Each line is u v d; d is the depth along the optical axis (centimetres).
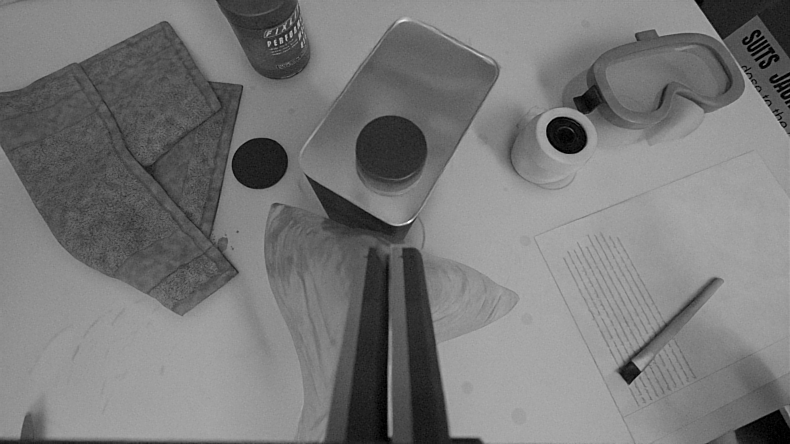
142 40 38.9
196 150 35.7
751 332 33.4
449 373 31.4
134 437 29.0
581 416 30.9
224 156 35.6
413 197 15.7
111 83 37.3
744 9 75.6
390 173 14.0
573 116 32.1
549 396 31.2
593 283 34.0
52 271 32.3
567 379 31.6
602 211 36.1
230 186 35.2
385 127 14.5
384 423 5.2
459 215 35.4
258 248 33.7
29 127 34.4
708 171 37.8
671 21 43.3
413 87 17.3
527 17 42.5
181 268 31.4
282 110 37.8
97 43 39.1
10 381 29.8
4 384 29.7
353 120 16.7
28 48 38.5
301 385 30.6
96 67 37.7
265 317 32.0
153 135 33.8
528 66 40.6
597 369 32.0
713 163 38.2
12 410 29.2
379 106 16.9
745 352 32.8
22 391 29.6
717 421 31.2
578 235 35.3
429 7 42.3
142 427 29.2
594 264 34.5
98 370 30.3
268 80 38.7
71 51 38.7
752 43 76.1
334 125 16.5
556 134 31.7
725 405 31.6
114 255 30.6
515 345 32.2
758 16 73.7
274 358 31.1
